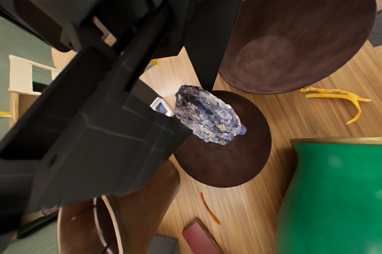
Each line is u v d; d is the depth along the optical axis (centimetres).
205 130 9.5
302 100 15.1
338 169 8.3
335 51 11.7
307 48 14.3
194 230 20.3
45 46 156.2
